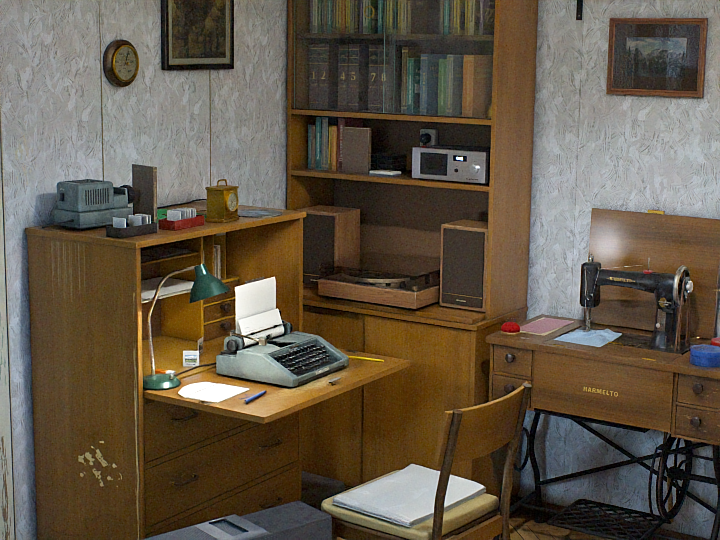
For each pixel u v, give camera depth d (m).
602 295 4.532
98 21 3.988
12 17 3.701
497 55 4.335
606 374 4.124
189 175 4.429
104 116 4.053
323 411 4.859
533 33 4.543
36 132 3.825
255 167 4.736
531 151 4.634
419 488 3.739
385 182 4.652
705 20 4.223
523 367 4.294
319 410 4.868
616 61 4.418
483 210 4.784
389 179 4.641
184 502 3.890
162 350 4.167
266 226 4.317
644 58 4.363
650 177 4.424
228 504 4.077
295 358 3.882
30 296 3.855
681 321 4.382
